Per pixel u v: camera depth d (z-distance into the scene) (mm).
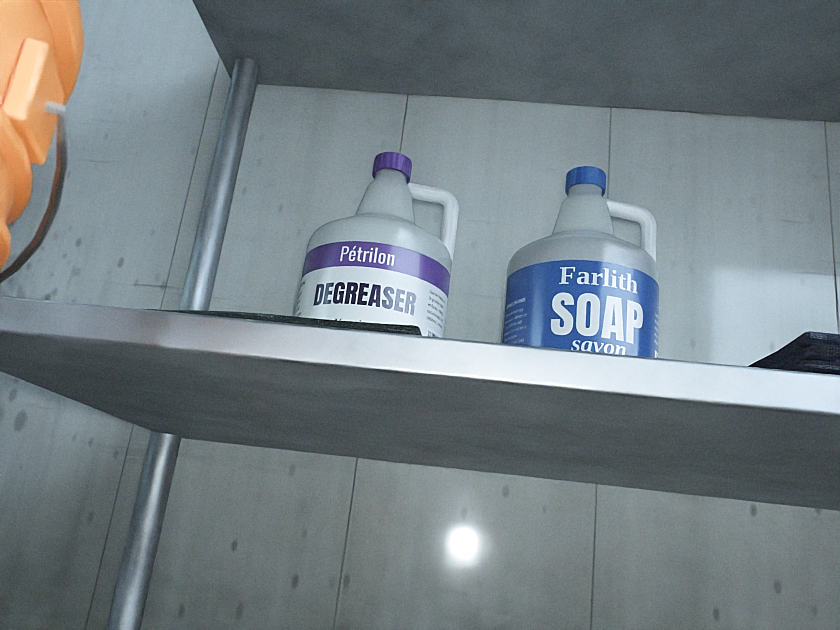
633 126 1060
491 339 970
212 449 945
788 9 846
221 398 589
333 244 728
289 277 1015
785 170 1023
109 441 957
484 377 424
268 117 1099
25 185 264
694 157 1038
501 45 963
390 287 705
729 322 959
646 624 852
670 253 995
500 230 1019
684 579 865
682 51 934
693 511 888
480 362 426
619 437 549
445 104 1089
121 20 1171
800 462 562
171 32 1159
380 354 431
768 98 1004
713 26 886
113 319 448
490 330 974
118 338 444
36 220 1066
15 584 906
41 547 919
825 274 972
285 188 1059
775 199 1010
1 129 226
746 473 650
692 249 994
